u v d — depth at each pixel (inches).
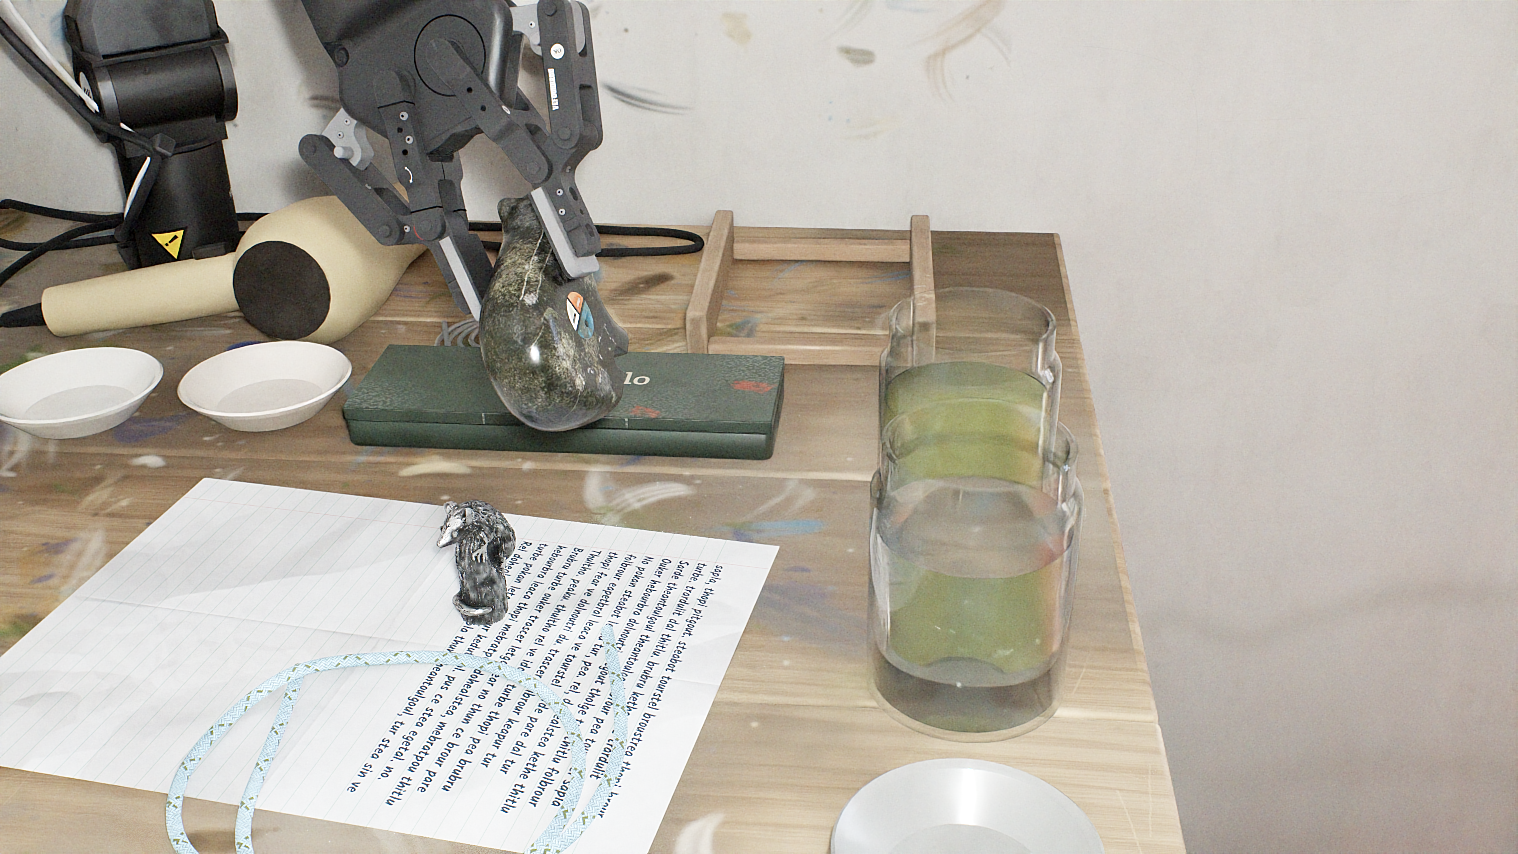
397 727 23.08
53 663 24.65
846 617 25.46
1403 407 43.81
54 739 22.97
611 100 41.74
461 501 29.05
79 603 26.14
